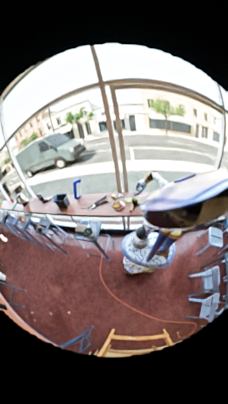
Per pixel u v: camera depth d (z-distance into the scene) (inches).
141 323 23.85
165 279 45.33
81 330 19.67
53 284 48.68
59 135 199.37
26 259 62.80
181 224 4.98
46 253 69.63
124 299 40.79
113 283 50.47
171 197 5.90
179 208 4.92
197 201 4.05
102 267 59.98
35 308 25.49
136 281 49.29
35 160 195.99
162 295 37.24
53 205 49.46
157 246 17.90
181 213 4.85
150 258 24.55
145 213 8.05
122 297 42.09
